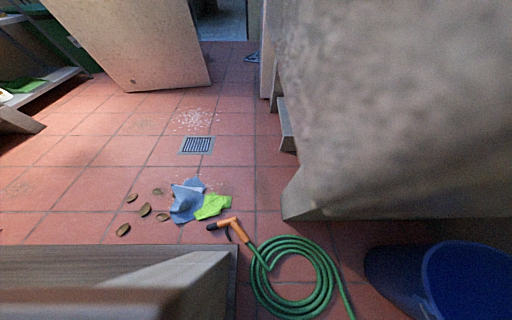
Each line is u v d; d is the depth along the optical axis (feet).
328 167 0.364
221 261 0.974
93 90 4.312
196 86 4.349
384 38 0.206
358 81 0.258
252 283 1.627
